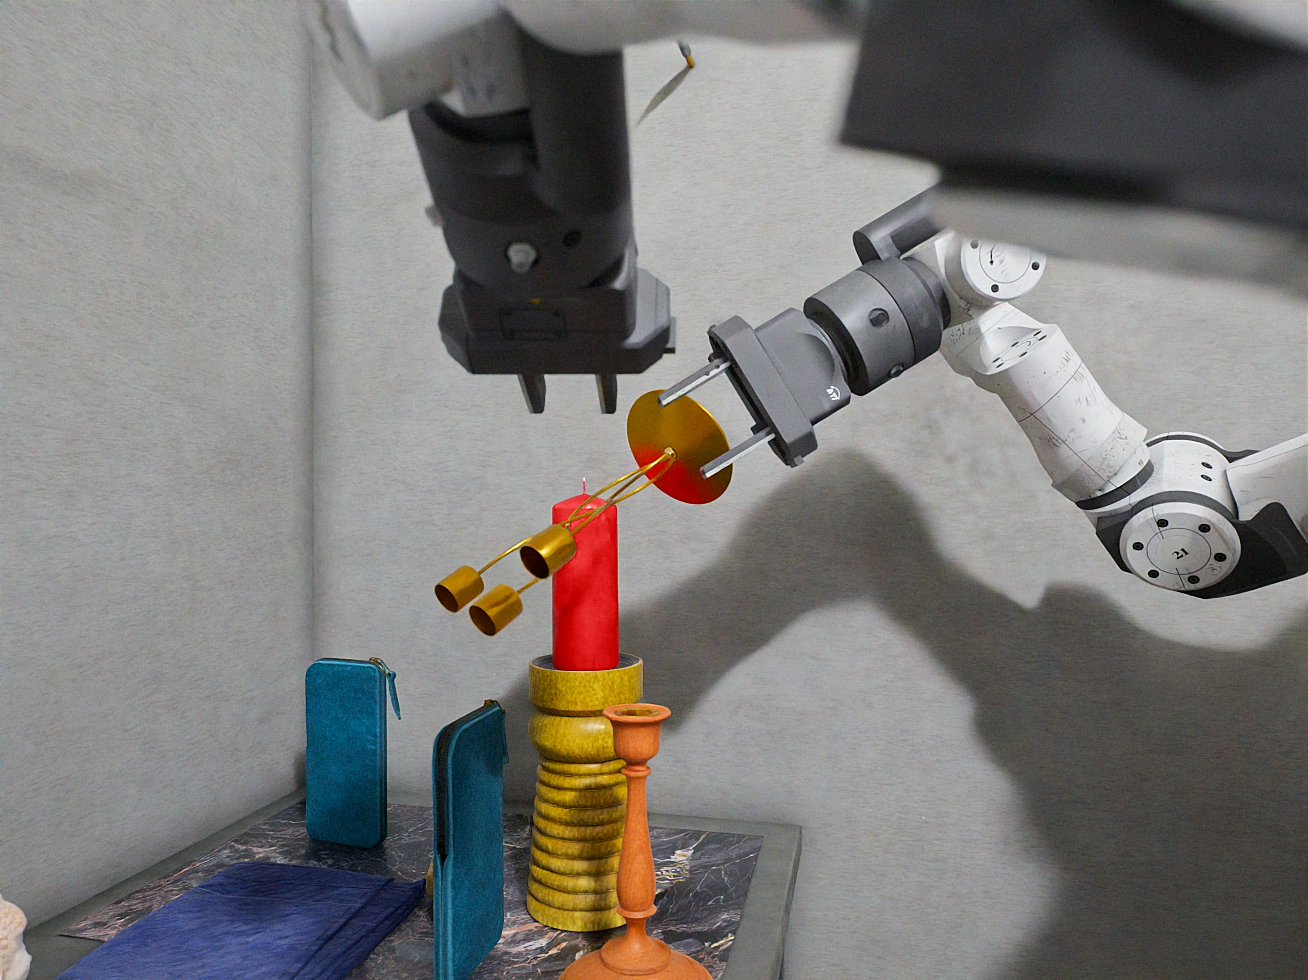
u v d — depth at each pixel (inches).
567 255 14.80
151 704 35.00
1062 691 36.76
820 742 39.15
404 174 44.21
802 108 39.43
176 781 36.23
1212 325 35.45
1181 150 4.01
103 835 32.75
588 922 28.97
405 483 44.14
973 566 37.62
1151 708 35.95
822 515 39.16
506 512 42.82
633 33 8.38
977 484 37.59
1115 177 4.32
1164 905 35.81
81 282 32.03
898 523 38.38
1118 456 27.01
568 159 12.21
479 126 13.09
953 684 37.80
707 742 40.39
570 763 29.55
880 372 26.28
